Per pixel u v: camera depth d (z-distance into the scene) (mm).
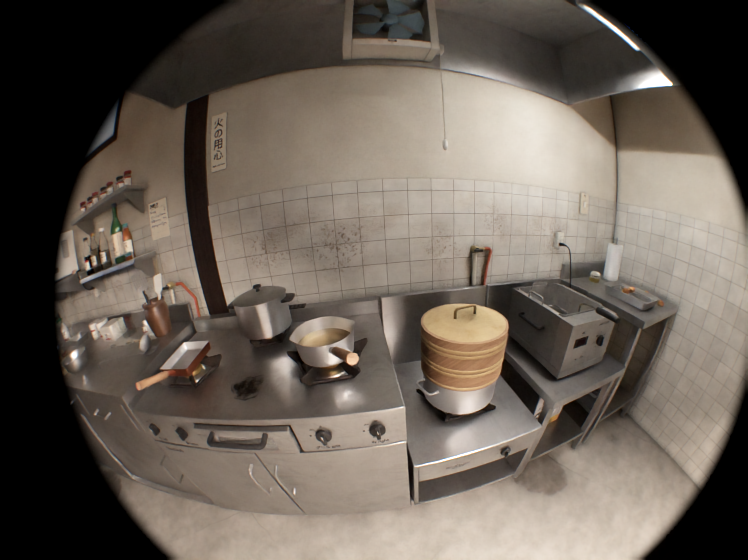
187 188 723
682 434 684
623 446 961
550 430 1074
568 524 666
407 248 1042
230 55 522
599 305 865
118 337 700
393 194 947
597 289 1101
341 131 812
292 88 690
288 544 663
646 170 881
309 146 808
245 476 583
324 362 630
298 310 988
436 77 781
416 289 1119
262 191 830
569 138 981
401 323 1132
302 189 864
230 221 834
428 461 698
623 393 1144
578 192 1110
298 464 590
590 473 888
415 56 687
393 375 679
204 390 568
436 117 857
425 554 675
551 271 1248
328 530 771
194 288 885
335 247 978
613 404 1090
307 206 893
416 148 896
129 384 446
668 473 633
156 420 442
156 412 436
